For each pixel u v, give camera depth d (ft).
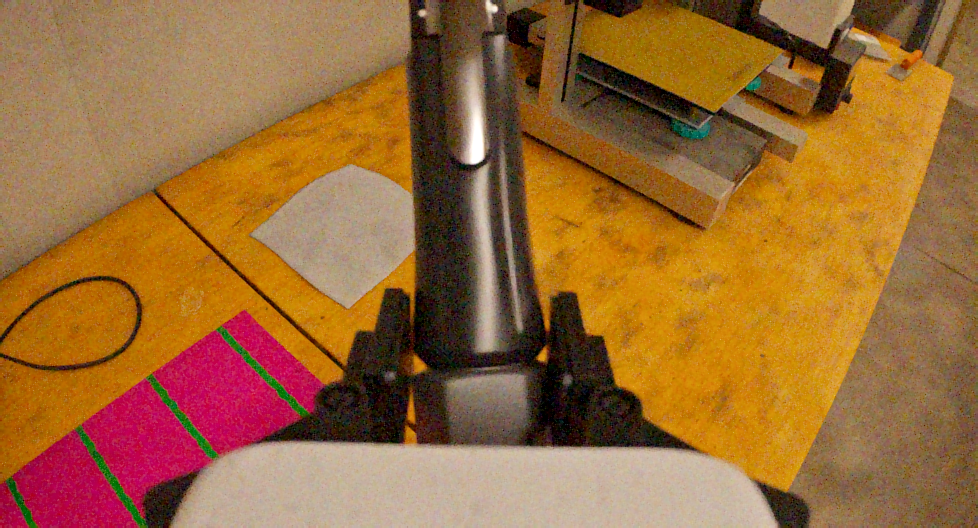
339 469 0.326
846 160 2.539
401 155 2.336
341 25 2.463
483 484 0.320
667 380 1.692
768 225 2.185
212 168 2.231
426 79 0.548
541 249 2.025
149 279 1.832
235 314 1.762
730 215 2.209
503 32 0.572
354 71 2.658
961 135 8.825
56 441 1.415
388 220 2.076
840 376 1.723
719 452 1.539
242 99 2.274
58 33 1.577
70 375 1.561
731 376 1.710
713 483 0.324
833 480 4.600
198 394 1.561
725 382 1.695
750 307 1.899
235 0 2.022
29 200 1.757
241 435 1.492
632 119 2.309
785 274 2.012
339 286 1.857
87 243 1.923
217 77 2.134
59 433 1.433
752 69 2.337
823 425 4.970
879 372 5.388
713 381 1.696
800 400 1.660
